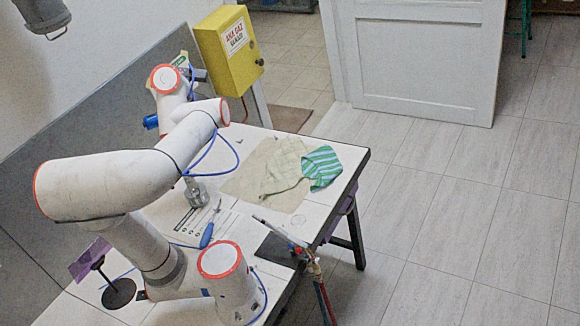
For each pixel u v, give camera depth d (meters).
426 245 2.207
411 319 1.947
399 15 2.503
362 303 2.048
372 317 1.989
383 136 2.866
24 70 1.203
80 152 1.378
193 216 1.556
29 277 1.317
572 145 2.495
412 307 1.986
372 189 2.550
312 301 2.106
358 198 2.521
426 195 2.439
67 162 0.820
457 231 2.231
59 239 1.377
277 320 1.856
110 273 1.441
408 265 2.145
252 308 1.198
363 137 2.897
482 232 2.198
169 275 1.086
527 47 3.271
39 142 1.262
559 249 2.051
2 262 1.240
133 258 0.994
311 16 4.376
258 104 2.148
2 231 1.223
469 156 2.589
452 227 2.254
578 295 1.880
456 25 2.403
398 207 2.417
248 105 2.102
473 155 2.588
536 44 3.276
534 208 2.240
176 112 1.166
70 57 1.306
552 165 2.419
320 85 3.446
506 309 1.897
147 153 0.824
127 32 1.455
